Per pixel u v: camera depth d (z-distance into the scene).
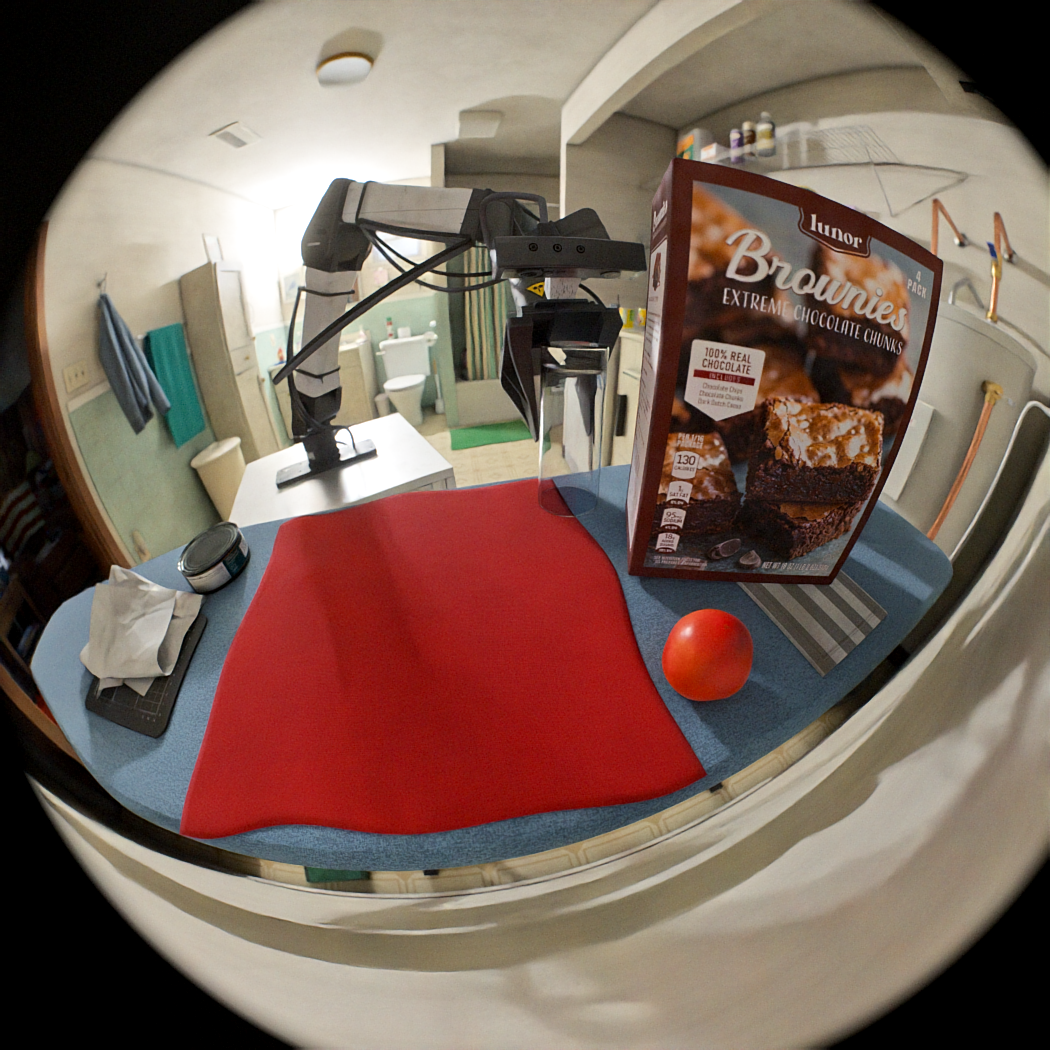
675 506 0.228
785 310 0.146
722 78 0.655
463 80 0.803
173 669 0.149
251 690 0.161
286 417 2.526
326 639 0.209
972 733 0.056
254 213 1.448
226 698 0.150
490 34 0.465
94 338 0.401
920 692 0.221
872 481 0.191
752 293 0.145
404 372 2.996
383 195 0.260
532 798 0.138
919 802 0.053
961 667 0.145
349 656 0.200
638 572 0.267
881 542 0.304
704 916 0.079
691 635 0.174
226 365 1.355
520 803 0.136
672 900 0.123
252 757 0.124
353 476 0.497
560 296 0.264
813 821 0.132
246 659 0.180
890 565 0.271
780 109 0.667
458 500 0.364
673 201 0.124
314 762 0.135
